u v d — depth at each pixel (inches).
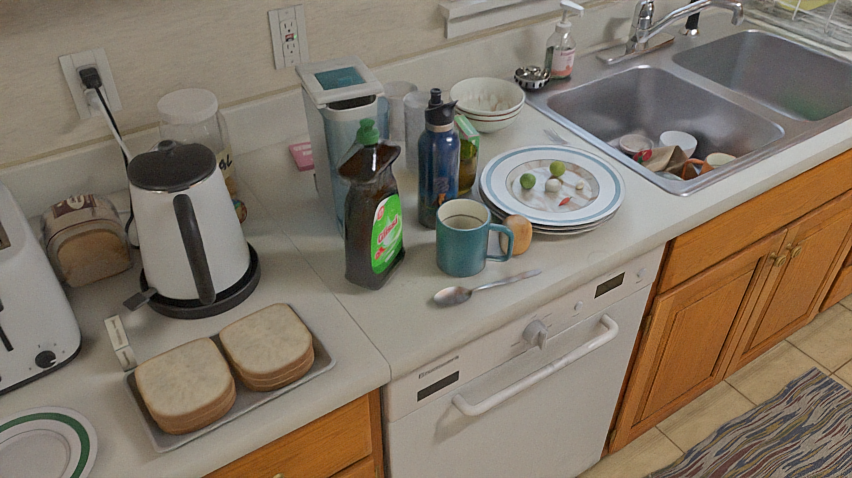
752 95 76.49
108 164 48.16
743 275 61.62
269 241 45.55
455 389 44.45
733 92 62.27
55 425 33.77
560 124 57.63
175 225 36.71
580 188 48.55
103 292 41.67
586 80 63.86
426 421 44.53
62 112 45.27
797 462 73.63
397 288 42.17
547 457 59.53
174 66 47.78
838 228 69.29
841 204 65.78
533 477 60.23
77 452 32.61
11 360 34.67
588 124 66.35
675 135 65.18
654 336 57.54
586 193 48.41
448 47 60.12
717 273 57.79
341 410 38.45
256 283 41.99
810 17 76.11
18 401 35.41
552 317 46.11
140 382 34.43
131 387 35.49
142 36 45.50
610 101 66.51
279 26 50.33
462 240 40.89
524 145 55.14
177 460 32.79
